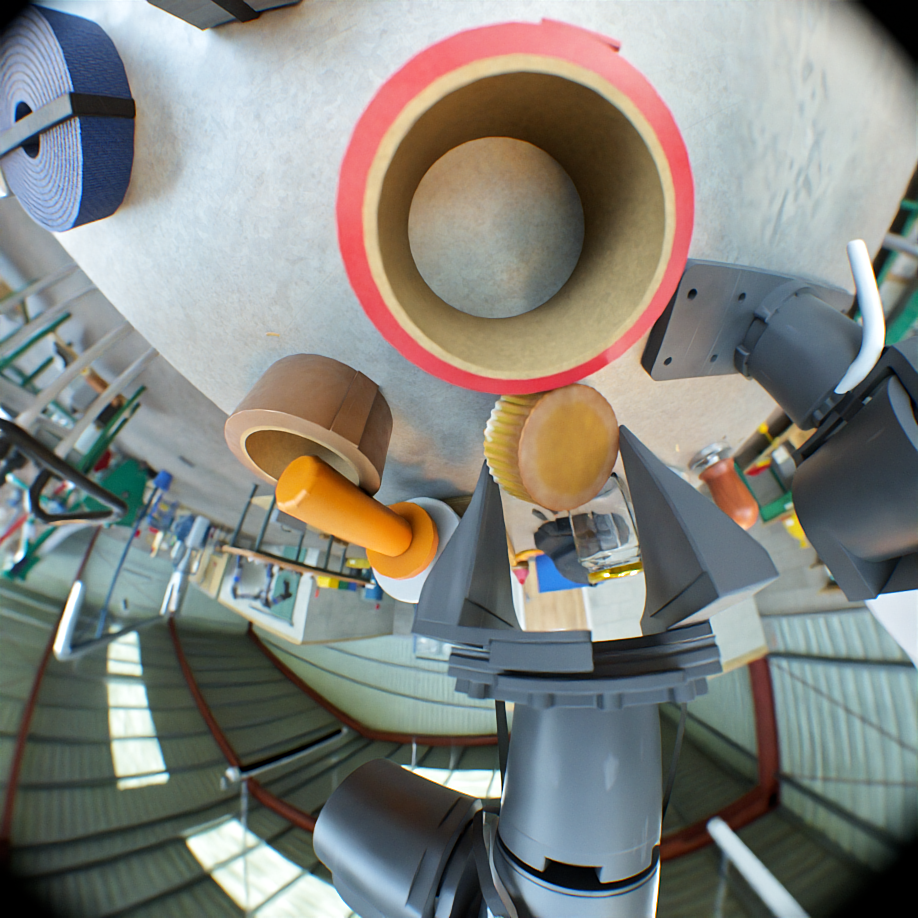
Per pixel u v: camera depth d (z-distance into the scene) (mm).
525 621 2658
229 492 2591
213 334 92
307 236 64
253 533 5098
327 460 173
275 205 51
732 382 102
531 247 70
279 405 86
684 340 80
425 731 4993
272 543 6059
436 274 82
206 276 65
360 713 5791
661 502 59
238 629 8708
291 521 2300
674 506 52
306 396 94
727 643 1278
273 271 73
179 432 1443
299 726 4445
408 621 7528
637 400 131
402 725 5269
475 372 70
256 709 4252
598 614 2343
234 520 4111
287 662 7750
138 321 69
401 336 60
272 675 6786
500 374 70
